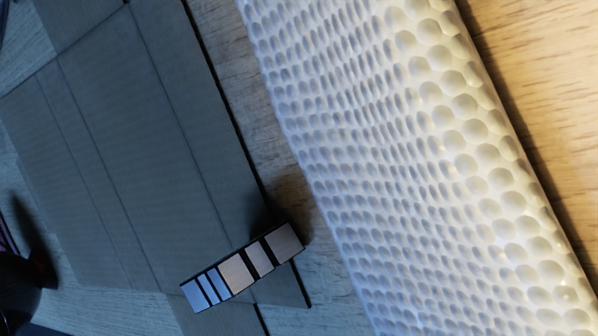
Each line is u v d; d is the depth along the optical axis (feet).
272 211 1.333
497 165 0.793
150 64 1.436
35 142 2.189
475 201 0.831
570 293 0.809
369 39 0.850
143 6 1.360
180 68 1.352
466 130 0.793
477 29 0.826
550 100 0.792
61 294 2.760
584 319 0.811
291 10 1.032
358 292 1.187
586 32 0.728
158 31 1.357
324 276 1.291
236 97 1.266
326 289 1.304
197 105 1.362
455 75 0.783
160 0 1.304
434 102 0.803
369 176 1.032
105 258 2.150
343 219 1.134
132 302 2.160
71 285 2.599
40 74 1.924
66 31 1.678
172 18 1.299
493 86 0.812
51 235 2.525
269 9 1.055
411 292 1.078
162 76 1.419
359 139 1.029
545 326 0.849
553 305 0.825
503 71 0.823
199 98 1.345
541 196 0.799
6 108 2.268
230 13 1.176
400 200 0.989
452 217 0.885
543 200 0.799
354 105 0.975
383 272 1.111
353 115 0.991
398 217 1.018
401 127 0.969
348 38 0.903
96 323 2.557
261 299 1.494
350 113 0.996
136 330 2.243
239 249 1.217
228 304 1.628
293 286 1.371
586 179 0.799
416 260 1.031
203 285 1.238
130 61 1.495
